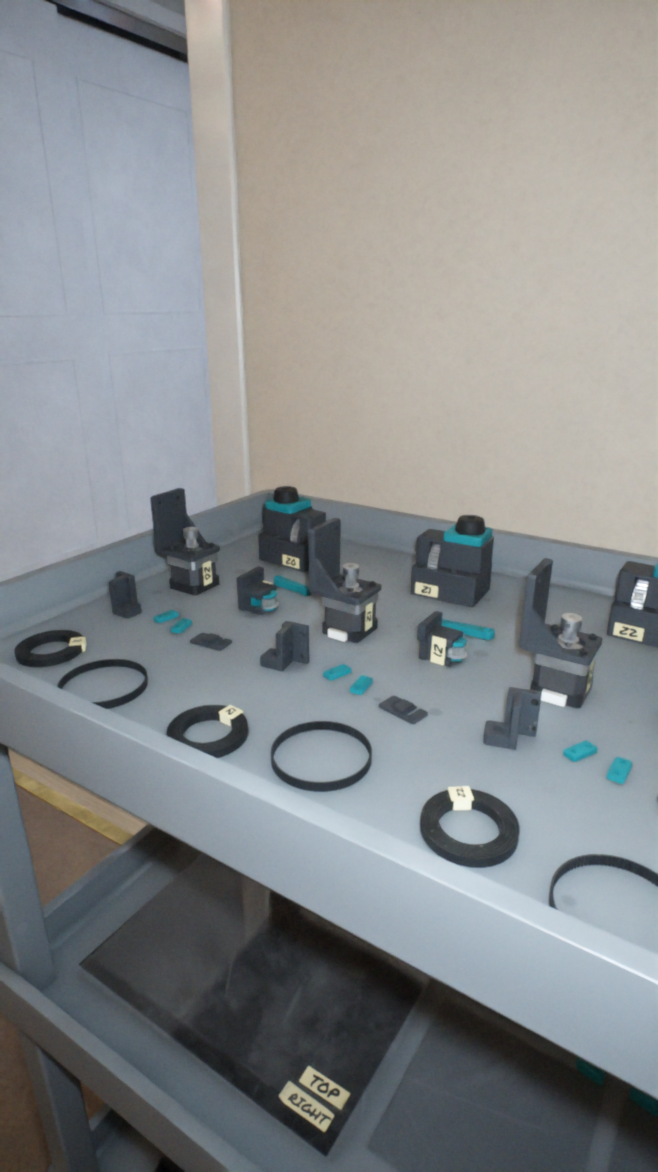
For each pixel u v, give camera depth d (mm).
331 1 655
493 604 618
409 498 783
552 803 374
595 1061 259
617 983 242
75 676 497
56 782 1696
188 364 3025
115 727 370
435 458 749
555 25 565
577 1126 530
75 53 2299
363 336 749
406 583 663
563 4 558
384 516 748
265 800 317
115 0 2294
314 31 672
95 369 2571
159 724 441
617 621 552
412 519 730
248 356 841
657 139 553
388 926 299
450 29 608
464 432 722
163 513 631
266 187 754
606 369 628
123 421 2788
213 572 648
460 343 694
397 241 695
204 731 435
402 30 629
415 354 723
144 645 542
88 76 2354
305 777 393
